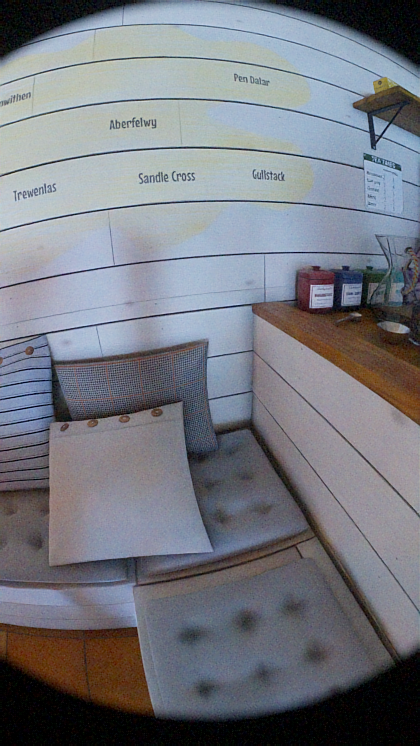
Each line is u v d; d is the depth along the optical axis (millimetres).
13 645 490
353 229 787
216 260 735
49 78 415
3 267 599
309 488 616
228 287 774
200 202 663
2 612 515
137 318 753
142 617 413
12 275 614
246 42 468
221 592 428
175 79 501
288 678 243
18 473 619
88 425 627
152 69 474
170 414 667
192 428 753
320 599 381
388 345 515
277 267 783
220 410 936
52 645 543
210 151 610
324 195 722
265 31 451
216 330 817
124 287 706
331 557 519
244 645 316
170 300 750
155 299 740
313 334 540
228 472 725
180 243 695
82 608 540
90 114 499
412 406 304
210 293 769
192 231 689
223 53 481
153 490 530
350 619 358
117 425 630
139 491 523
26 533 525
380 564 357
